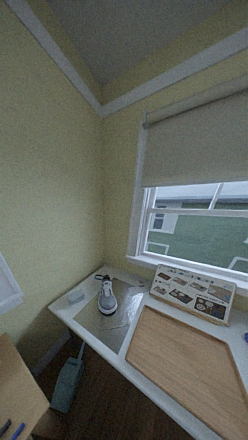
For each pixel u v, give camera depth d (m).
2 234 0.403
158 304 0.668
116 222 0.875
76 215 0.676
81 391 0.661
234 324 0.563
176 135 0.489
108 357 0.422
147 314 0.595
